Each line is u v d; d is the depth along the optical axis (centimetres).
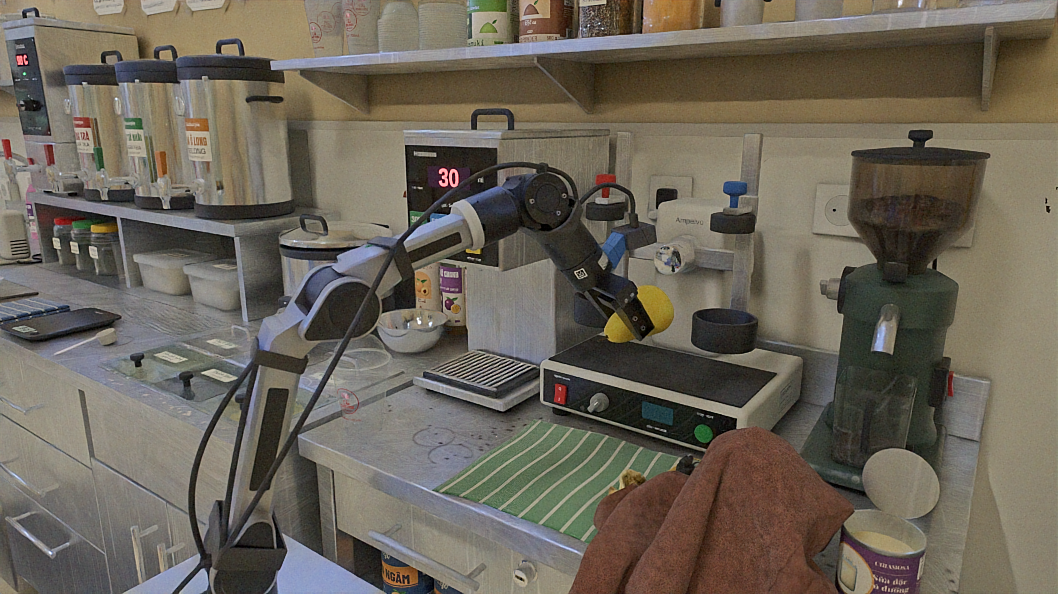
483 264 108.5
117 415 130.2
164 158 159.8
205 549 72.9
